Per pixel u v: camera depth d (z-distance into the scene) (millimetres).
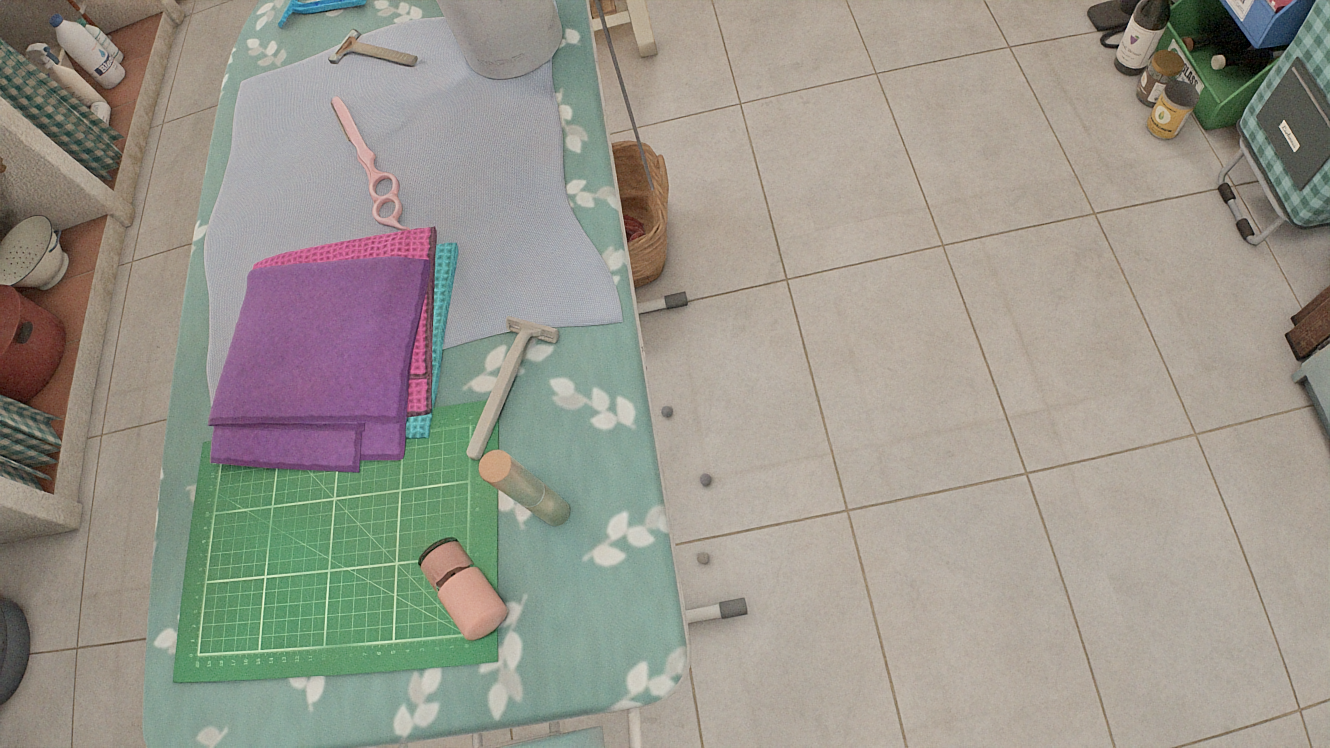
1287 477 1249
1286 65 1210
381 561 485
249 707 460
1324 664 1118
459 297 562
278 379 528
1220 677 1142
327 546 495
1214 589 1198
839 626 1270
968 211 1557
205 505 521
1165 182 1519
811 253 1570
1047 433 1349
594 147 603
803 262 1565
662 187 1459
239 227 627
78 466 1615
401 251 565
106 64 2017
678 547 1363
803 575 1312
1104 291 1442
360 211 612
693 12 1908
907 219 1570
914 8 1810
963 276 1499
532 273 562
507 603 465
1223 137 1543
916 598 1270
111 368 1730
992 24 1756
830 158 1661
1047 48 1705
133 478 1593
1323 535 1199
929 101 1687
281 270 567
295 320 547
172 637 487
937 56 1737
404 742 444
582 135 610
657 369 1514
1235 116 1512
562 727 1267
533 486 417
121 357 1738
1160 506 1267
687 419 1461
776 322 1518
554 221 578
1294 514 1222
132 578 1495
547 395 519
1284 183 1287
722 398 1468
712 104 1772
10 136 1549
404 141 637
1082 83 1650
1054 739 1149
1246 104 1478
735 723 1232
